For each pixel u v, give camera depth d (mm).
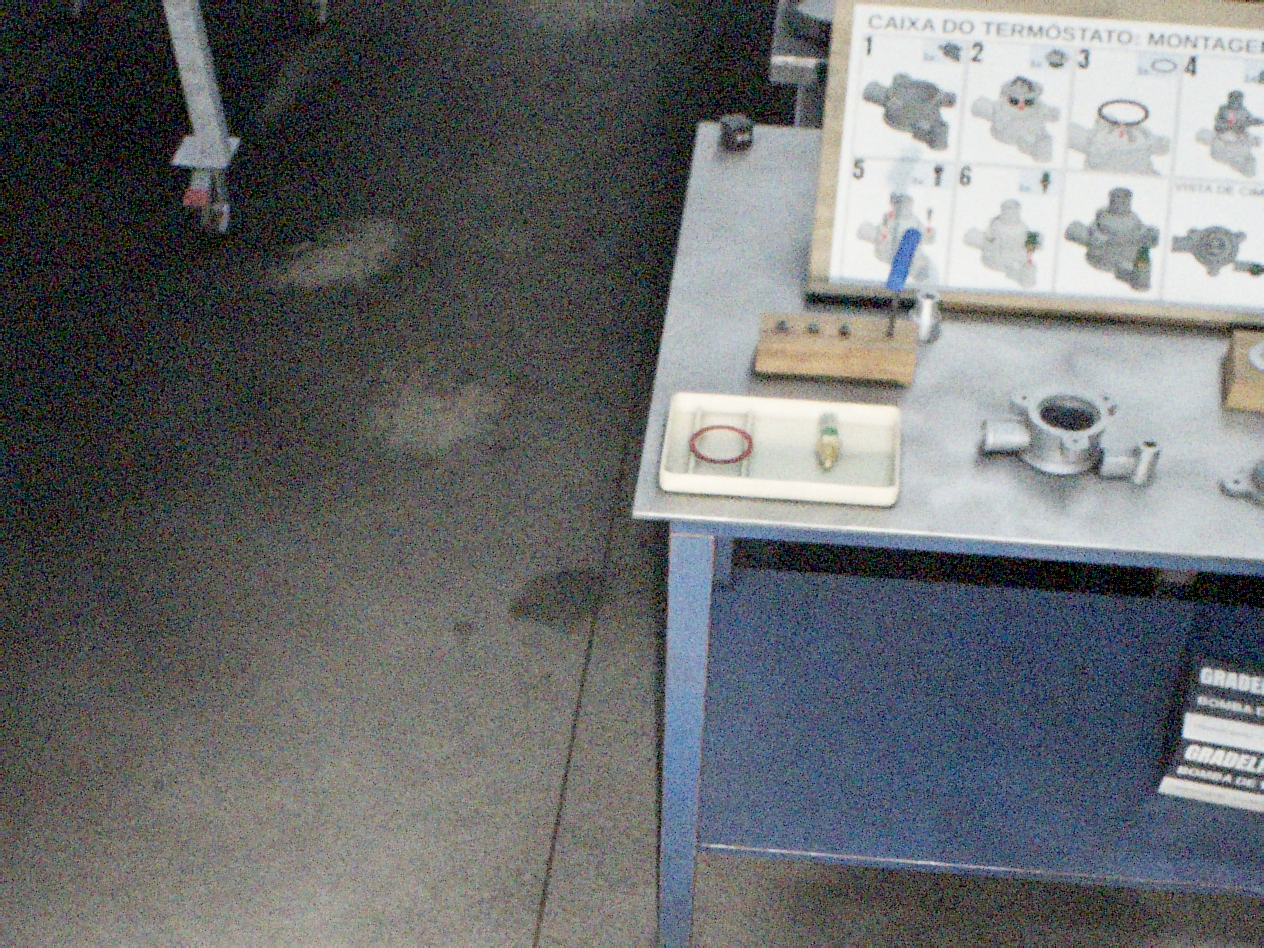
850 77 1565
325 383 2845
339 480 2700
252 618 2521
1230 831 2056
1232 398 1482
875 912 2204
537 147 3272
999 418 1483
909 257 1407
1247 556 1381
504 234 3098
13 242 3100
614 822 2292
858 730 2153
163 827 2291
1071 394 1436
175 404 2815
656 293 2988
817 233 1576
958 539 1400
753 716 2167
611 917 2201
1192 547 1387
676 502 1420
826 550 2600
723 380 1515
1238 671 2051
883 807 2080
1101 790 2094
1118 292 1559
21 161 3263
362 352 2893
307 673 2455
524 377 2850
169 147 3285
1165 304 1557
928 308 1520
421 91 3400
